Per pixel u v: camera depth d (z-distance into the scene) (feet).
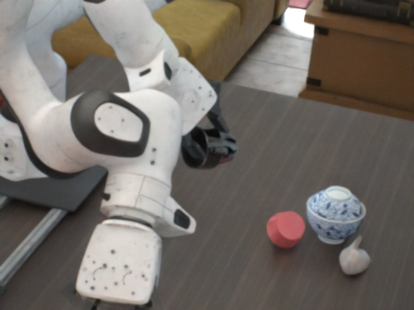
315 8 14.524
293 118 8.694
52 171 5.139
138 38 5.884
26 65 5.117
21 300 6.289
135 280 4.830
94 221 7.097
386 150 8.357
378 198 7.701
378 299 6.625
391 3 14.224
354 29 14.195
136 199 4.897
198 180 7.689
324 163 8.082
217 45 13.762
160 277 6.616
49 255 6.712
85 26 12.466
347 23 14.189
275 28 17.382
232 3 14.709
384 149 8.369
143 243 4.888
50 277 6.512
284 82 15.594
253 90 9.087
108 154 4.869
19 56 5.088
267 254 6.945
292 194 7.639
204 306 6.401
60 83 7.187
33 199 7.097
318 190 7.722
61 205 7.065
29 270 6.555
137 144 4.897
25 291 6.368
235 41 15.013
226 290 6.561
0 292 6.191
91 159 4.908
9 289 6.371
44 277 6.506
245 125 8.508
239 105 8.811
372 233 7.284
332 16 14.321
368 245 7.148
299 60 16.341
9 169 7.342
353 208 6.986
